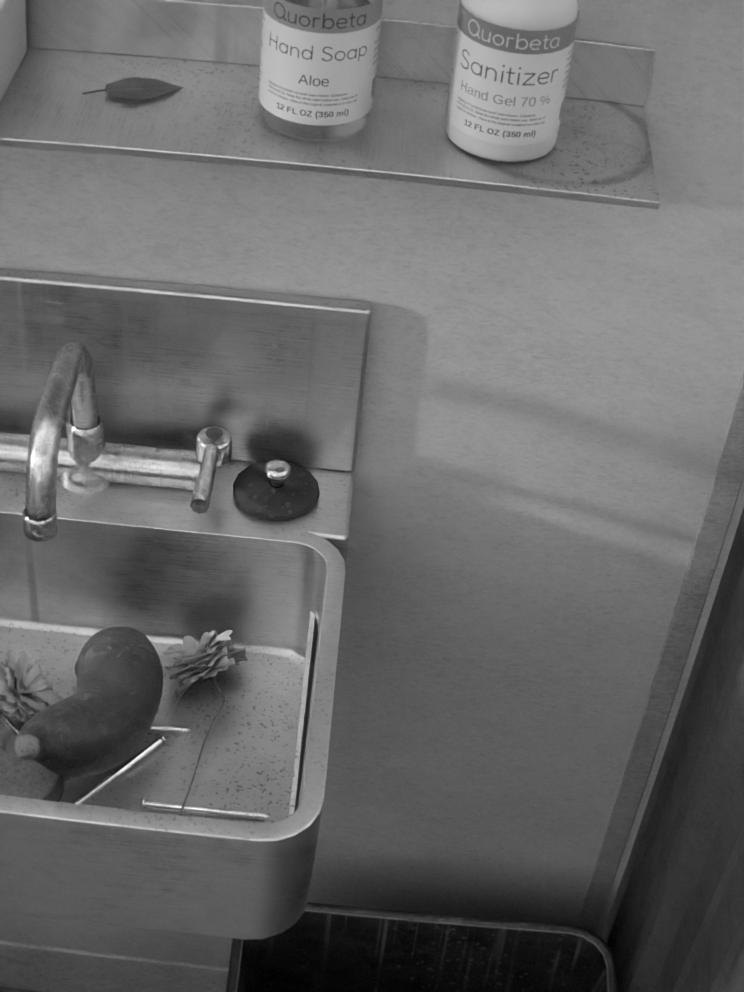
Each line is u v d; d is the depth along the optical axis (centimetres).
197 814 118.7
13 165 115.3
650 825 164.4
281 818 119.1
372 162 100.3
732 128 110.4
